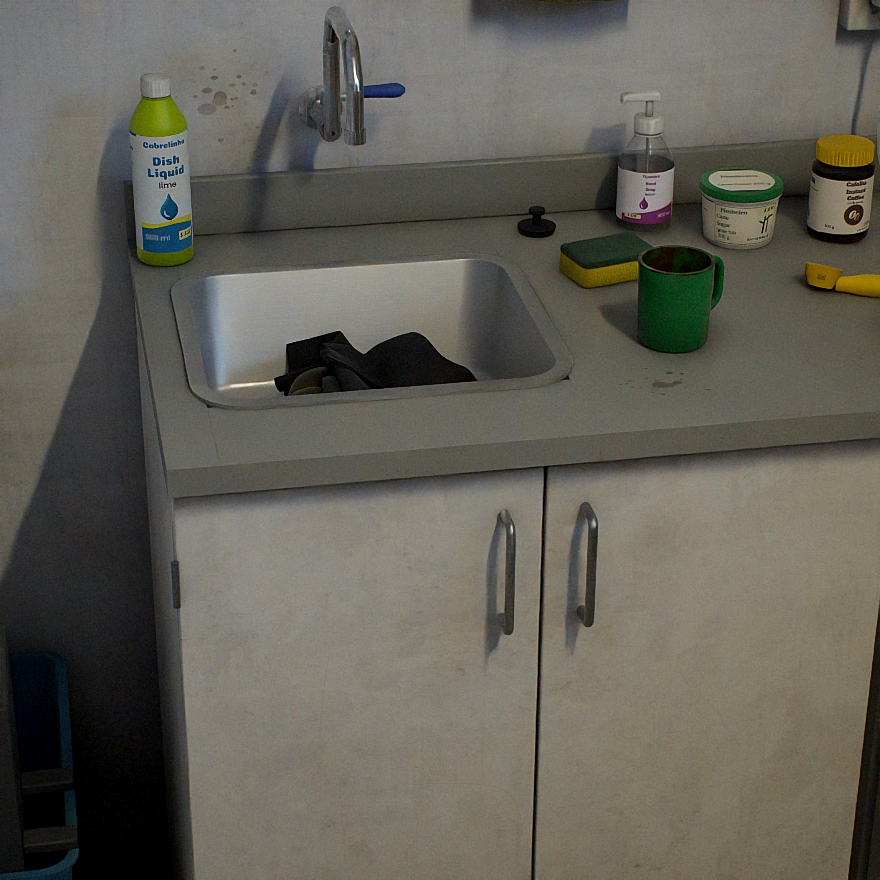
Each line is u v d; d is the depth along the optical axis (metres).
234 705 2.157
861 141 2.496
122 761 2.869
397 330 2.470
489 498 2.105
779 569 2.210
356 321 2.456
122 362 2.608
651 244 2.508
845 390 2.159
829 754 2.333
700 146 2.606
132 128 2.374
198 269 2.431
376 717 2.196
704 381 2.176
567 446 2.069
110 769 2.871
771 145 2.613
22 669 2.724
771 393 2.152
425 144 2.557
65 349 2.587
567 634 2.196
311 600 2.118
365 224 2.557
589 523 2.102
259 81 2.483
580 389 2.158
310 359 2.447
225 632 2.116
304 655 2.146
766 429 2.103
